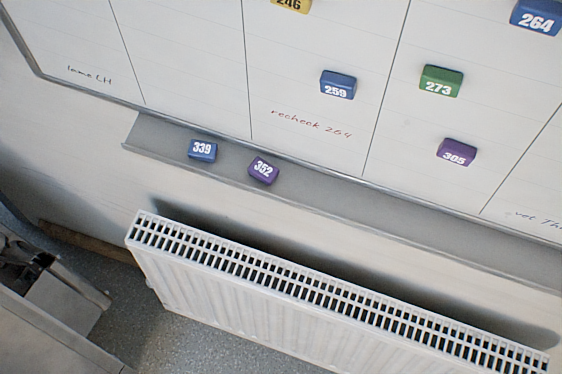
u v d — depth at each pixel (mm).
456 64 692
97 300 1817
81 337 1498
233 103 926
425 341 1295
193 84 918
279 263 1340
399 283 1386
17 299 1377
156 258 1378
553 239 954
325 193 1002
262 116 930
